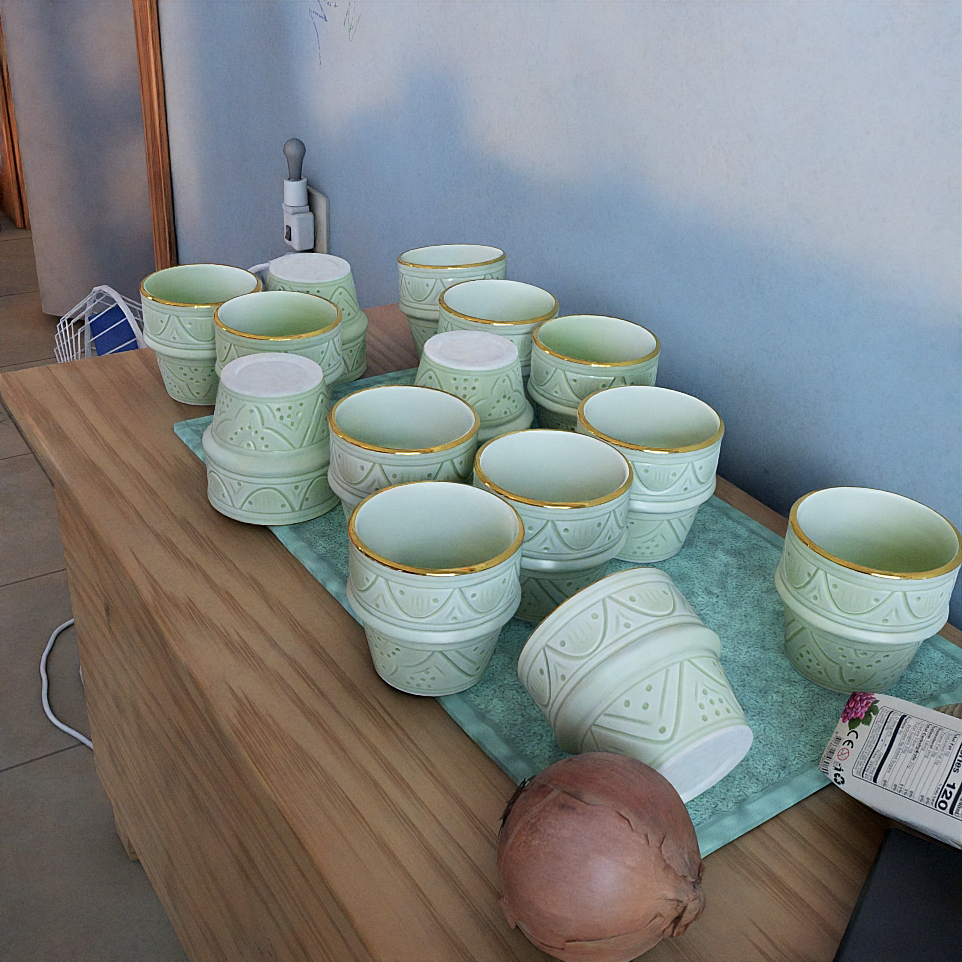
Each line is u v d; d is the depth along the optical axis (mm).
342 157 1159
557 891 390
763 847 482
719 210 740
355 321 832
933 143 600
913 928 427
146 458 733
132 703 814
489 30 902
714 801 498
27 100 1839
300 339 706
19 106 1848
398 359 884
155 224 1659
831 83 645
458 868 464
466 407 636
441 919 442
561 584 580
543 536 559
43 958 935
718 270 753
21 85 1830
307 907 570
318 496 667
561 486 630
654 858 393
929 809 450
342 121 1142
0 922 962
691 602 622
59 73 1804
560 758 515
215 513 681
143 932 961
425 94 1002
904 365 648
